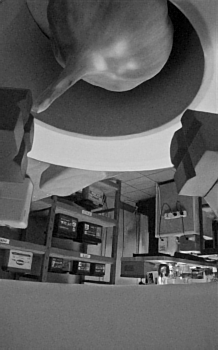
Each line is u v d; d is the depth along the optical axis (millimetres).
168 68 117
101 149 133
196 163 57
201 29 63
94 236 2452
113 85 103
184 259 2825
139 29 79
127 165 148
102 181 2495
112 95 131
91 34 82
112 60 88
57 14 83
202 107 95
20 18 101
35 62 115
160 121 111
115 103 129
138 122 120
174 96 108
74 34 85
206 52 70
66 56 90
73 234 2228
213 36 65
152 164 145
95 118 126
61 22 84
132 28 78
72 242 2664
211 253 2004
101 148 132
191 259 2998
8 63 96
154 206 3082
